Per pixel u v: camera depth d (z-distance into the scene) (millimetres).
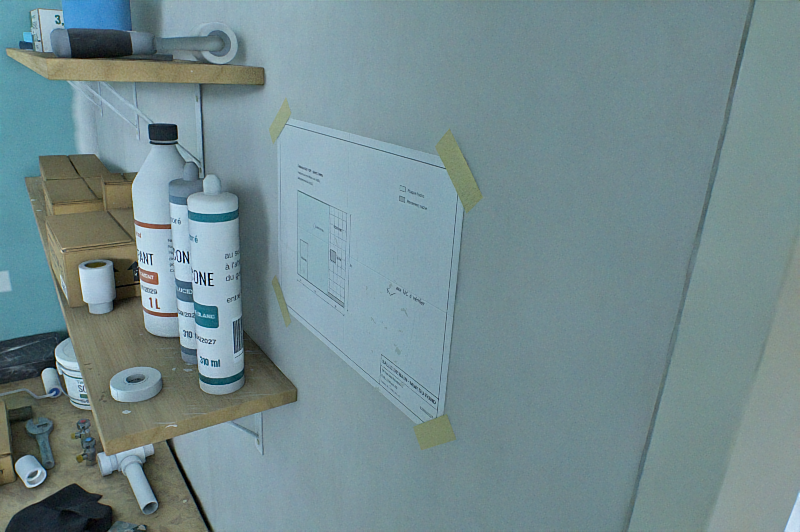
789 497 315
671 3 238
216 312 589
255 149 647
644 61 252
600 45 269
